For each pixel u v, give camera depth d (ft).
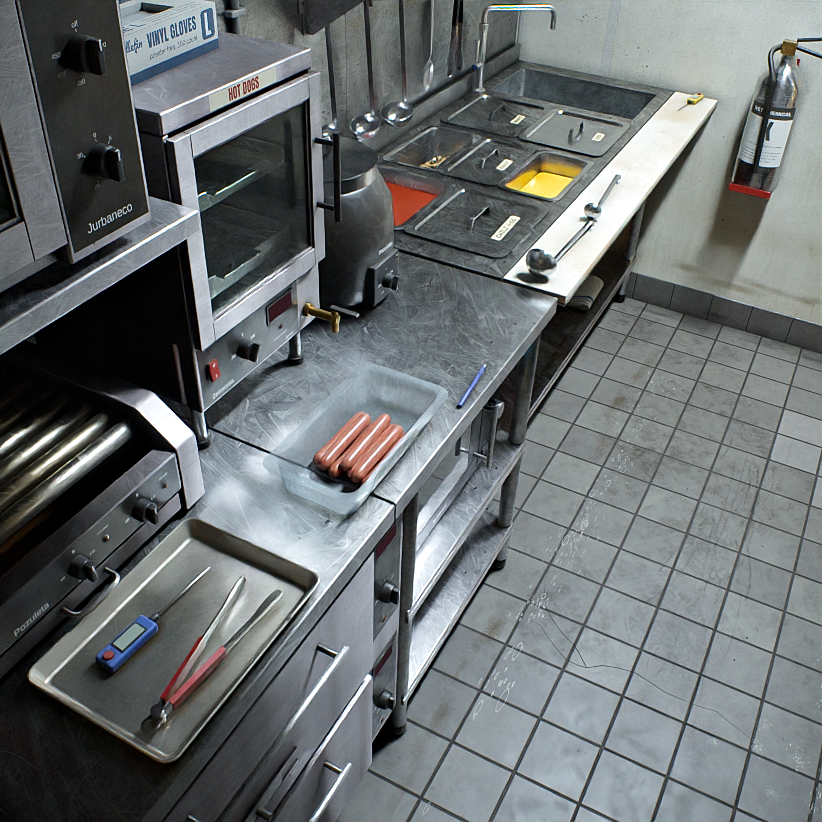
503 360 5.453
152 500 3.978
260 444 4.747
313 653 4.139
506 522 7.391
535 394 8.766
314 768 4.715
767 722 6.629
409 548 5.142
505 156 8.080
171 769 3.253
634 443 9.230
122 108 2.929
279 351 5.449
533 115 8.986
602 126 8.810
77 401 4.207
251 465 4.611
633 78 10.003
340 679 4.619
